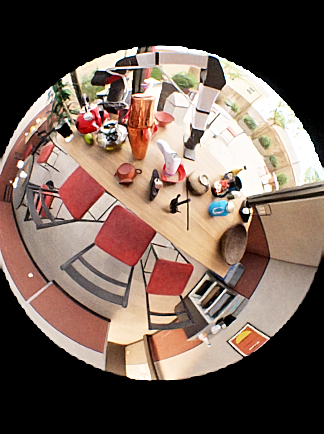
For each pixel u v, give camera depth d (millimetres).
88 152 309
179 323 370
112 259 1245
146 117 158
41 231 897
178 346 594
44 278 704
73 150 287
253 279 869
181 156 407
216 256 426
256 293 632
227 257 404
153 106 135
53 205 1022
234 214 471
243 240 422
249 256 1251
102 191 594
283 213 356
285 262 457
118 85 83
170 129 407
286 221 348
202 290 1445
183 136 421
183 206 393
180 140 414
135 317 1213
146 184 363
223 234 441
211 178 440
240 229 422
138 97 104
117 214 599
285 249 441
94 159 317
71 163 1125
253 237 938
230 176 400
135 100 107
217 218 435
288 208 288
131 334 1103
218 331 537
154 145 380
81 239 1147
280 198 341
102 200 1261
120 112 207
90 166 313
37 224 203
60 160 1047
